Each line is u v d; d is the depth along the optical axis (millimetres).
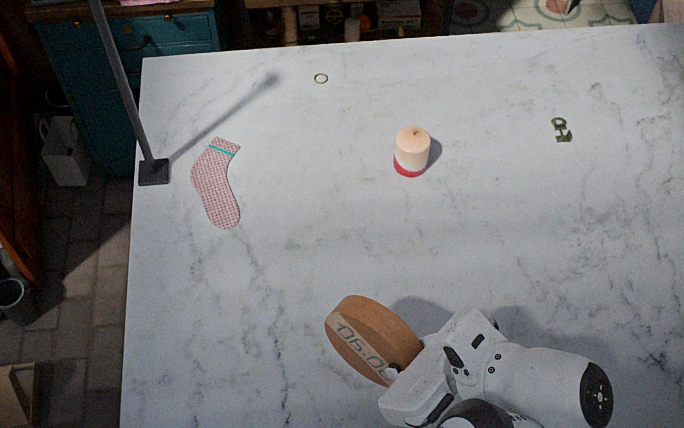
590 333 1299
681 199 1468
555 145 1543
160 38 2027
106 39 1170
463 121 1576
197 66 1659
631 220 1438
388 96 1614
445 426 764
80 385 2122
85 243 2398
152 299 1326
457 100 1610
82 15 1914
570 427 775
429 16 2541
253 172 1491
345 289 1344
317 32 2399
